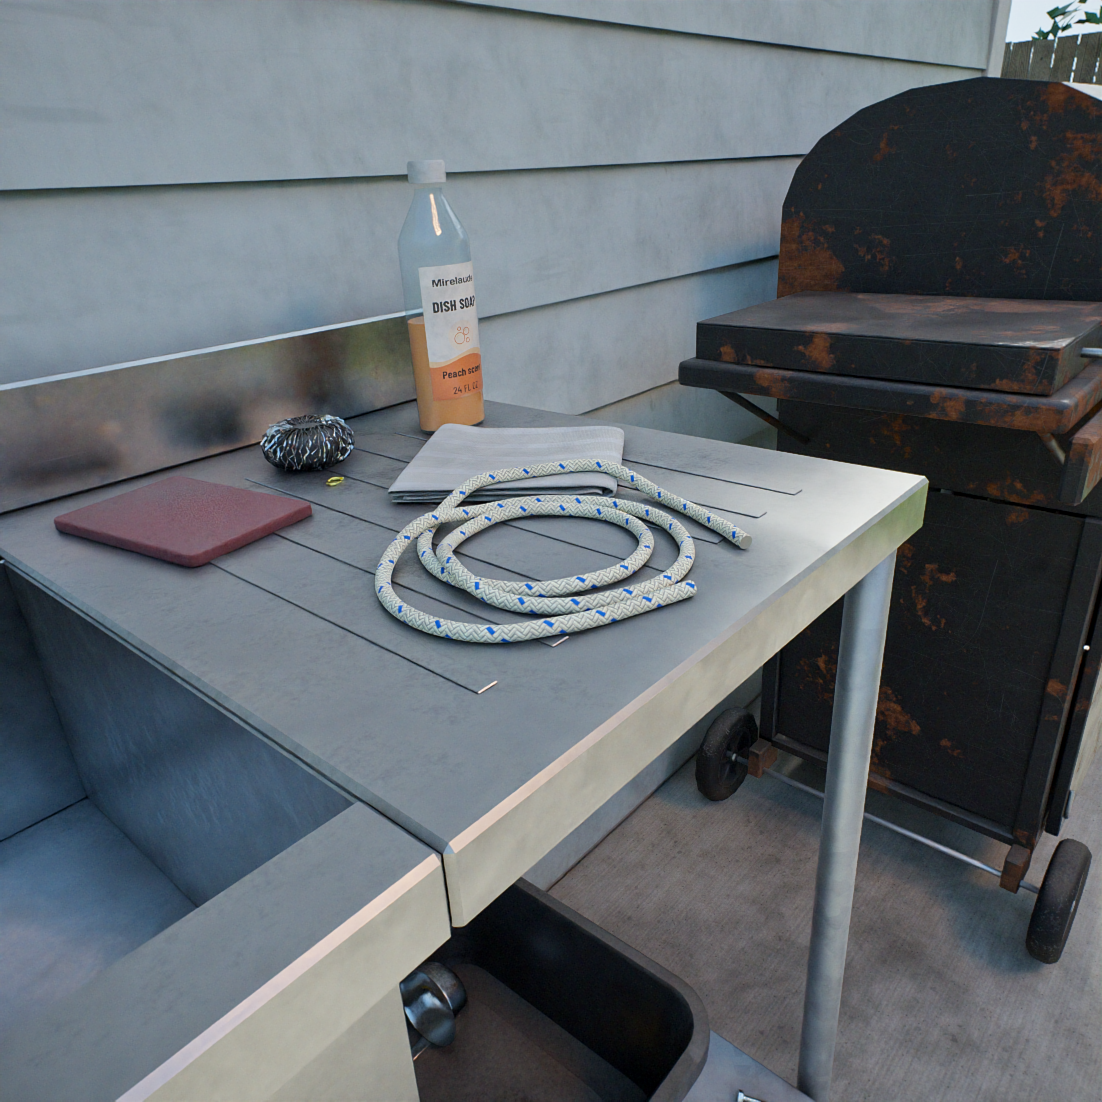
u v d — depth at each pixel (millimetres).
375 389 833
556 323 1074
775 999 1202
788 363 929
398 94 821
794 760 1674
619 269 1133
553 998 915
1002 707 1221
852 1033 1152
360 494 619
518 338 1028
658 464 644
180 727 427
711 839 1489
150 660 424
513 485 581
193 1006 237
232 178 716
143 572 510
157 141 667
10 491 614
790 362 927
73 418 634
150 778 498
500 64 908
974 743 1269
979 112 979
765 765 1519
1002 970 1229
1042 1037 1136
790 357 925
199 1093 230
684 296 1274
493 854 306
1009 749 1236
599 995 866
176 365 681
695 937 1303
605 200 1087
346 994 265
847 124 1076
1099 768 1613
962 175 1012
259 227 751
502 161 934
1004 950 1259
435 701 368
